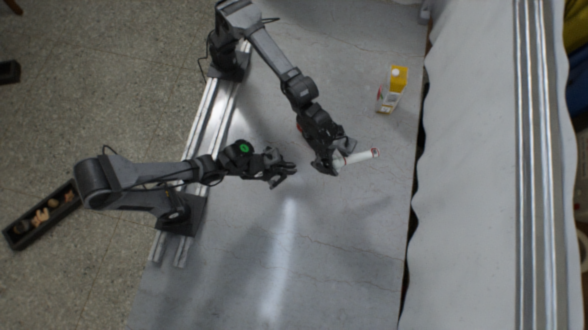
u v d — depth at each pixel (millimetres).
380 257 1094
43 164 1960
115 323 1690
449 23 1133
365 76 1317
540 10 576
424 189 1061
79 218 1860
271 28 1387
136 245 1818
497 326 574
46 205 1855
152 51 2227
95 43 2244
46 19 2307
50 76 2156
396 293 1059
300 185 1170
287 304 1044
